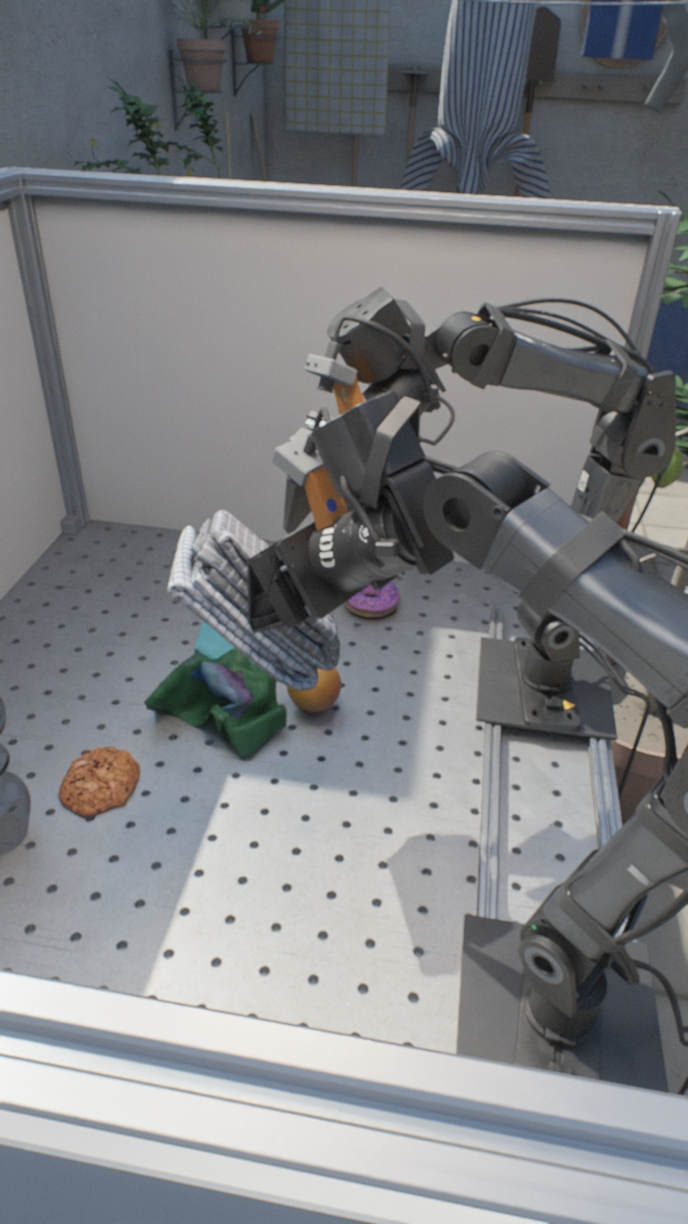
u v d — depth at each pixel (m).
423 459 0.659
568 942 0.685
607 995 0.799
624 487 0.973
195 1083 0.186
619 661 0.523
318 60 3.430
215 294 1.284
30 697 1.161
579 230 1.121
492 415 1.321
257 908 0.896
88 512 1.565
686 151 3.699
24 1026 0.191
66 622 1.307
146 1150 0.168
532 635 1.089
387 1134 0.172
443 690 1.201
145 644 1.267
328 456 0.623
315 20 3.353
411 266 1.211
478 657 1.266
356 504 0.620
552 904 0.679
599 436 0.974
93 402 1.428
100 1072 0.182
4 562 1.346
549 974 0.700
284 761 1.076
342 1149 0.170
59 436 1.452
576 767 1.083
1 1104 0.175
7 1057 0.183
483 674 1.192
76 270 1.299
